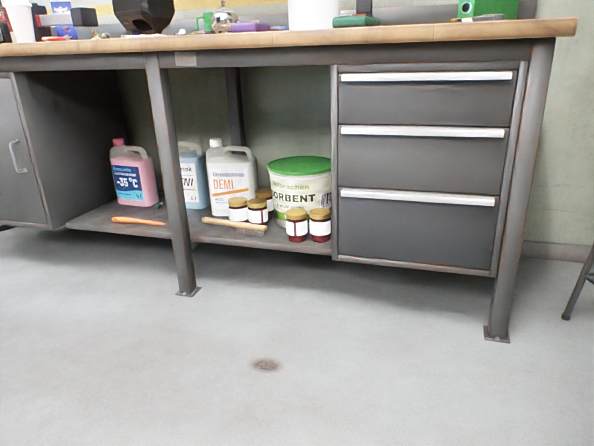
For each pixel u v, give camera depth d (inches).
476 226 51.17
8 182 70.65
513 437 41.81
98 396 48.61
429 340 55.70
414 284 68.59
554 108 66.47
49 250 85.03
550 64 43.12
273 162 68.68
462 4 51.34
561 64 64.20
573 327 57.18
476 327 57.87
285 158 70.83
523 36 41.61
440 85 46.87
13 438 43.68
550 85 65.55
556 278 68.82
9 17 66.53
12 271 77.32
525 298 63.87
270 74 77.34
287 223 61.84
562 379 48.62
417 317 60.41
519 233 49.83
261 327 59.48
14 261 81.03
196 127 85.36
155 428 44.24
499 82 45.14
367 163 52.26
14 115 65.33
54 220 71.54
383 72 48.16
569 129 66.89
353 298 65.43
